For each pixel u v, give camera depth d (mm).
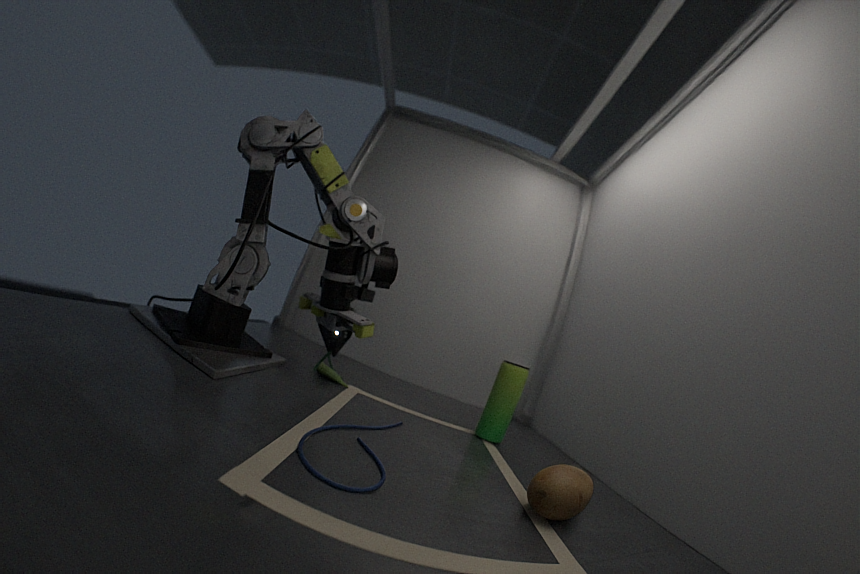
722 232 319
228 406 231
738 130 290
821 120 128
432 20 1288
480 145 959
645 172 600
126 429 110
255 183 368
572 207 939
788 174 193
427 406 606
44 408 64
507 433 587
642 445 342
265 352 409
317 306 465
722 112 328
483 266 884
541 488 238
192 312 338
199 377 248
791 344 164
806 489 85
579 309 763
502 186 935
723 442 209
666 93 647
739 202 287
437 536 172
